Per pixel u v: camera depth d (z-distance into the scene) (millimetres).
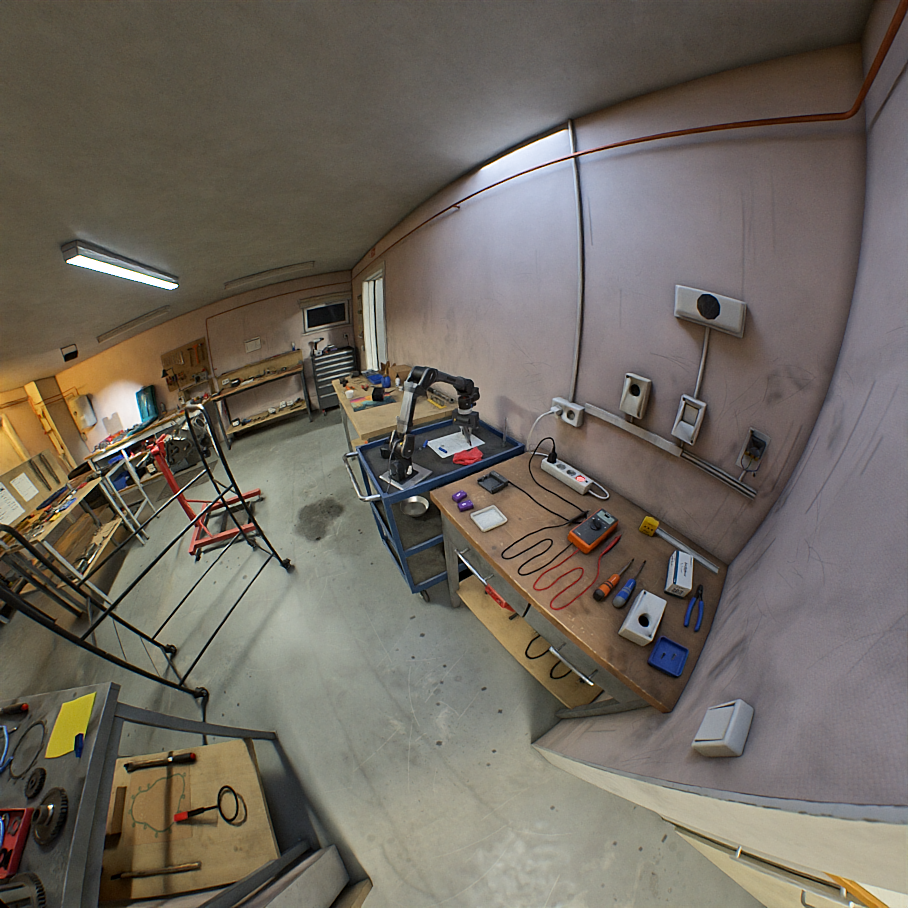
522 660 841
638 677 288
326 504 2048
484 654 1038
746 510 412
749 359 343
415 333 1907
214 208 447
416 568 1351
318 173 600
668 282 472
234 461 2543
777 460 315
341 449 2890
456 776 406
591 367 826
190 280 1037
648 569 546
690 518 600
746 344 338
